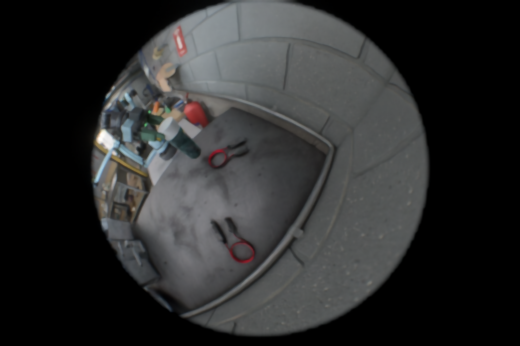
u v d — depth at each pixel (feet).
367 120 0.456
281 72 0.756
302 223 0.685
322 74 0.530
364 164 0.388
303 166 1.181
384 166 0.215
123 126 0.197
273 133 1.405
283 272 0.401
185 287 0.411
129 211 2.586
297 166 1.182
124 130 0.218
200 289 0.459
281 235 0.862
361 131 0.534
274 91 1.036
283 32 0.308
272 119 1.490
